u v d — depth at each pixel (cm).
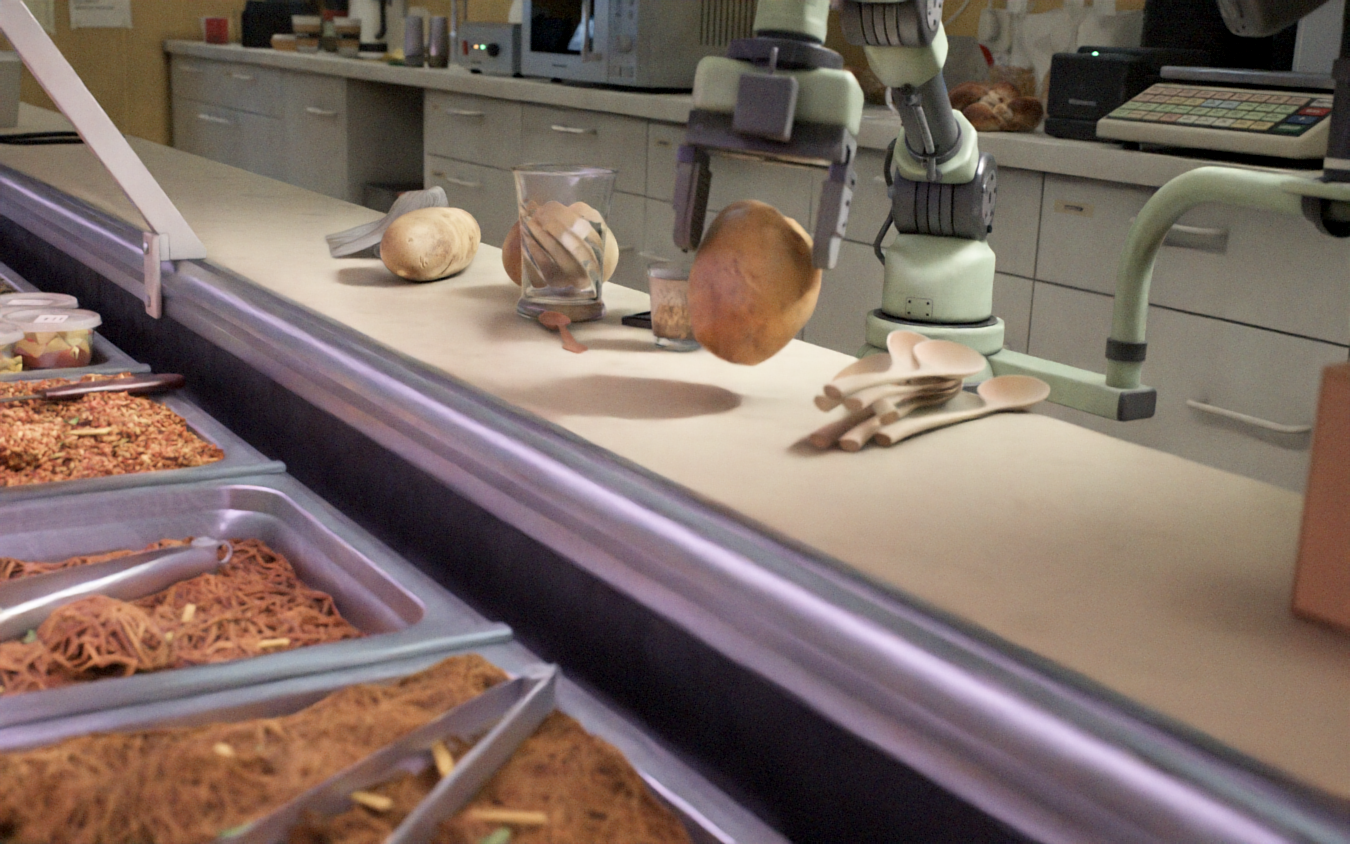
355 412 109.5
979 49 299.6
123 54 601.1
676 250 323.2
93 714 73.0
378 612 93.0
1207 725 56.7
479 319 126.0
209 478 109.8
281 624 93.4
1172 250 218.3
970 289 138.9
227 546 102.8
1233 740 55.5
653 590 78.1
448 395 100.3
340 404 111.7
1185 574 72.6
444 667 79.6
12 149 247.5
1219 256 211.9
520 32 382.5
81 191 198.0
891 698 64.7
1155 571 72.8
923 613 66.5
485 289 139.7
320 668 78.8
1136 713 57.2
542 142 366.6
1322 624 66.7
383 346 114.0
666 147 322.8
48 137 270.8
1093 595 69.4
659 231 327.9
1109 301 228.6
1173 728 56.1
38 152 244.5
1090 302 231.6
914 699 63.9
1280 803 50.9
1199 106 218.0
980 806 59.4
